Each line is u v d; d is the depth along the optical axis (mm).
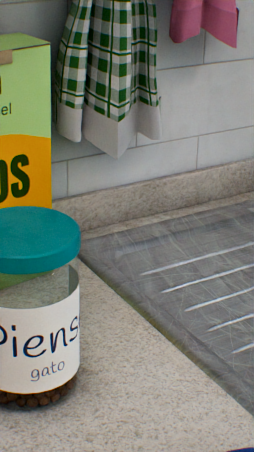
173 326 827
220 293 904
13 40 815
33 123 832
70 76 872
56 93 889
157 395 726
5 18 861
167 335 812
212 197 1123
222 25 951
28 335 657
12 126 816
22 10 868
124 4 861
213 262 970
